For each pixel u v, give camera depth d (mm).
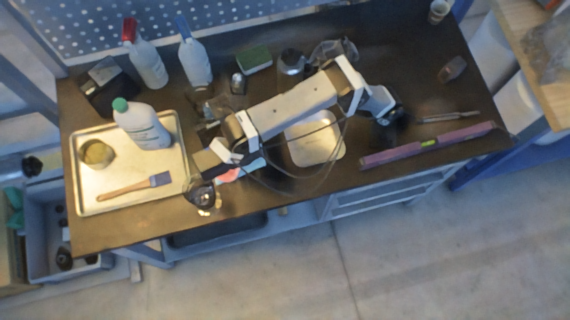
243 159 850
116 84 1271
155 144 1159
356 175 1187
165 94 1267
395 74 1292
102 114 1236
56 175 1914
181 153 1204
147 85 1261
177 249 1720
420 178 1478
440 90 1275
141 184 1162
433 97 1267
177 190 1169
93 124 1235
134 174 1184
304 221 1830
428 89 1276
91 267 1748
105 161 1163
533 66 1280
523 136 1437
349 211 1635
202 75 1214
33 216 1879
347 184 1179
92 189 1170
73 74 1289
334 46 1280
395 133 1217
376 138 1212
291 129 1216
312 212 1843
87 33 1160
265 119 816
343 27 1346
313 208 1848
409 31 1343
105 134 1223
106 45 1238
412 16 1361
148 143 1146
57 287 1884
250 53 1277
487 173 1945
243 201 1162
